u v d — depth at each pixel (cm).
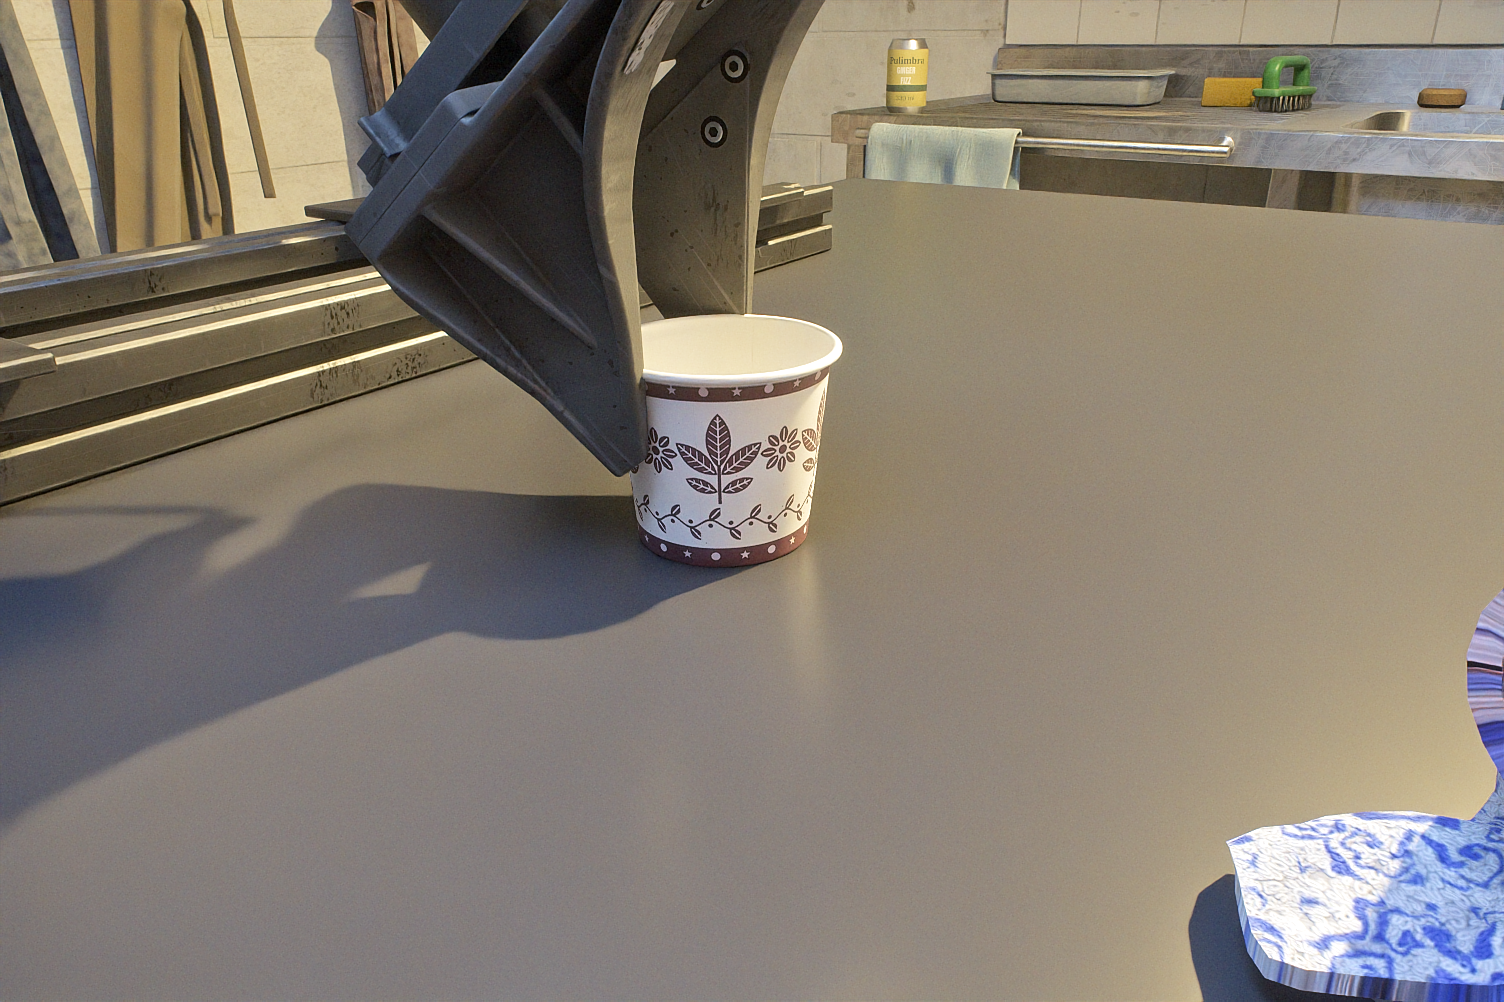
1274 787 20.0
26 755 21.2
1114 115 171.0
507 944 16.7
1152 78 186.4
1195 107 184.3
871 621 25.8
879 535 30.1
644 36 20.3
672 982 16.0
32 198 165.3
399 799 19.9
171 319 37.7
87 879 18.1
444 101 21.9
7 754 21.3
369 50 194.2
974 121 161.5
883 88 238.8
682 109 29.3
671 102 29.4
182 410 36.3
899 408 40.2
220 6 185.4
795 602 26.6
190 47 173.0
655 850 18.6
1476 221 134.9
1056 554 28.9
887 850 18.6
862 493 32.9
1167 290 57.8
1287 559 28.6
